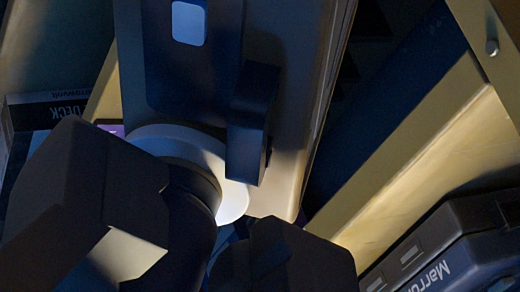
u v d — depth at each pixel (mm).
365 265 703
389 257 676
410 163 537
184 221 121
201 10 106
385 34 855
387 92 1190
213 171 129
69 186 95
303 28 108
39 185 102
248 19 109
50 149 105
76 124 102
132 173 104
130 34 117
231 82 116
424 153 528
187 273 118
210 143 126
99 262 100
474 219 606
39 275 83
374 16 865
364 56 1144
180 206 122
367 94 1230
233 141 115
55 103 1600
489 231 606
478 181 614
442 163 555
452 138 523
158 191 105
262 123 111
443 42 1082
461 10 485
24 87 1574
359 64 1158
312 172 1368
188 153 127
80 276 102
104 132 105
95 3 1436
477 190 632
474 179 607
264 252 119
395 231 649
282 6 106
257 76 113
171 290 115
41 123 1564
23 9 1383
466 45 1046
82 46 1528
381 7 1050
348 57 923
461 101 491
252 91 111
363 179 579
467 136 529
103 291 104
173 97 122
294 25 108
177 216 121
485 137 541
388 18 1079
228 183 131
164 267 116
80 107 1616
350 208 594
